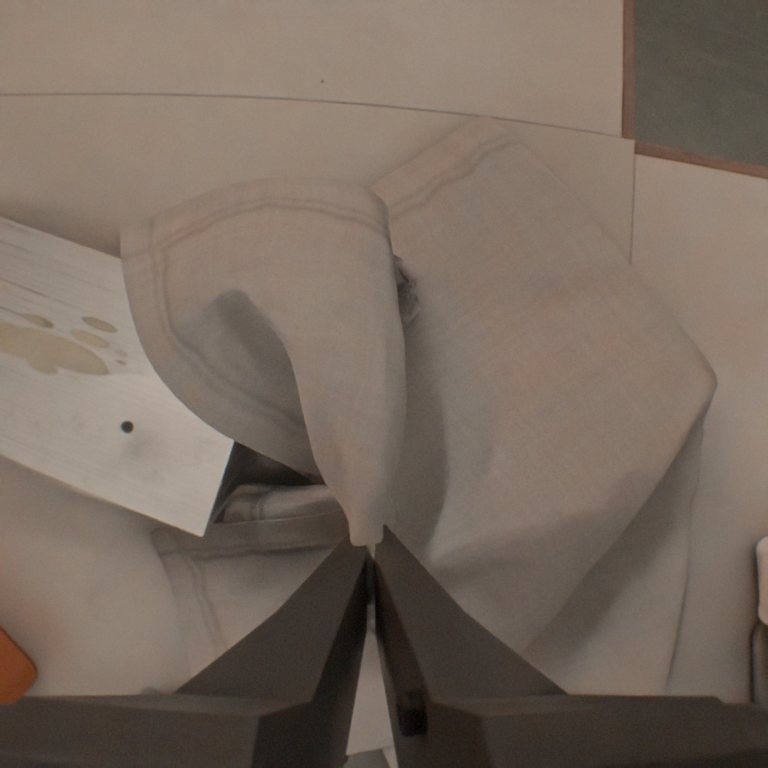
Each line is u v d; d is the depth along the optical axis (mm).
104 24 147
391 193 146
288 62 152
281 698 66
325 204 119
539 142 157
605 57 157
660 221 161
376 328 110
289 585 148
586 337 141
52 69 147
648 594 159
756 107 1003
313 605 88
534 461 133
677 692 171
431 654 76
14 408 124
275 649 76
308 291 108
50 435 125
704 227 162
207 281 113
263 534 141
